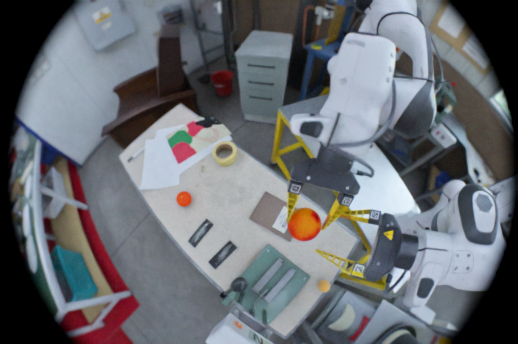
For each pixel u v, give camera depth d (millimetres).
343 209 289
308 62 1288
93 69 1050
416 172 1570
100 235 1177
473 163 773
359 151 200
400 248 186
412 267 166
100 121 1498
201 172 685
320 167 249
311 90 1799
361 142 186
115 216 1281
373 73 149
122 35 1000
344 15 1070
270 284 493
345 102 183
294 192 285
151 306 958
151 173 675
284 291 482
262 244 567
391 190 701
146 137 768
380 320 351
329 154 228
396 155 1418
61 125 1028
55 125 954
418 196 1345
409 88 173
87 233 1161
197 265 524
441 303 848
